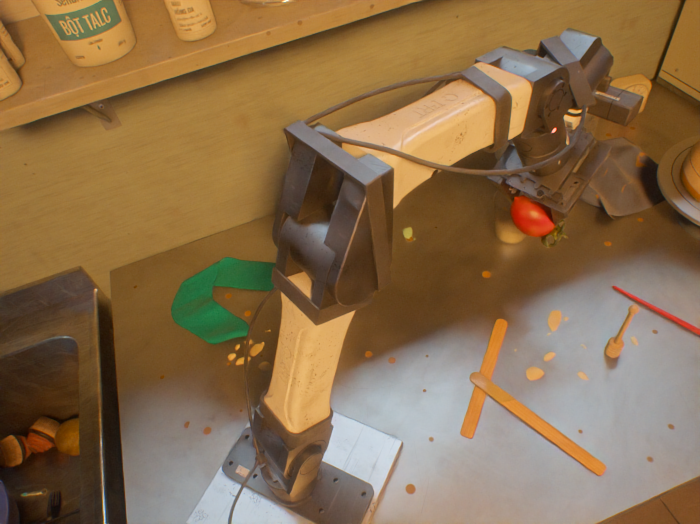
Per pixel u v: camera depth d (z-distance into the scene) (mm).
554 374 727
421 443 691
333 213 390
